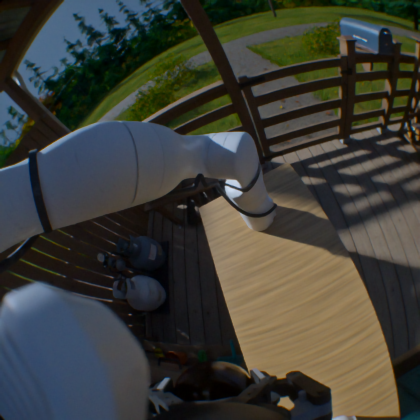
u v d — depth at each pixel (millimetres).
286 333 375
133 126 142
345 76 866
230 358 870
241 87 1001
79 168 106
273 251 498
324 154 1503
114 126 126
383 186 1112
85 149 108
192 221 1763
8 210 74
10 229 75
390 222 977
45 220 97
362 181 1226
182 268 1569
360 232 1078
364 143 1352
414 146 975
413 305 617
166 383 105
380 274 873
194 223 1738
